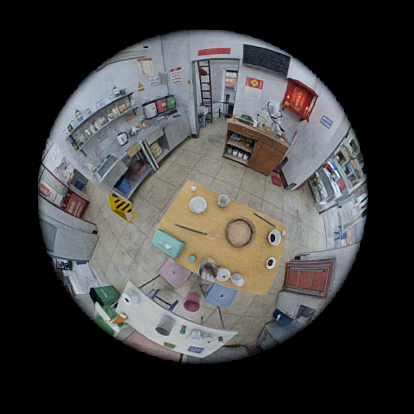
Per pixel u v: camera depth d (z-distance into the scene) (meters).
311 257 0.572
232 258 0.510
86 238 0.788
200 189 0.751
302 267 0.582
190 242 0.569
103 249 1.020
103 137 0.792
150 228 1.290
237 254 0.520
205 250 0.544
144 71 0.480
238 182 1.644
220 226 0.614
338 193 0.618
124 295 0.264
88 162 0.717
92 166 0.779
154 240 0.504
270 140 1.076
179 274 0.664
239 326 0.449
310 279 0.348
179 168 1.833
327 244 0.764
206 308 0.716
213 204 0.690
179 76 0.891
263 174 1.740
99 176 0.824
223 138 2.376
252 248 0.529
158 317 0.263
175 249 0.483
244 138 1.629
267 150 1.246
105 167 1.020
